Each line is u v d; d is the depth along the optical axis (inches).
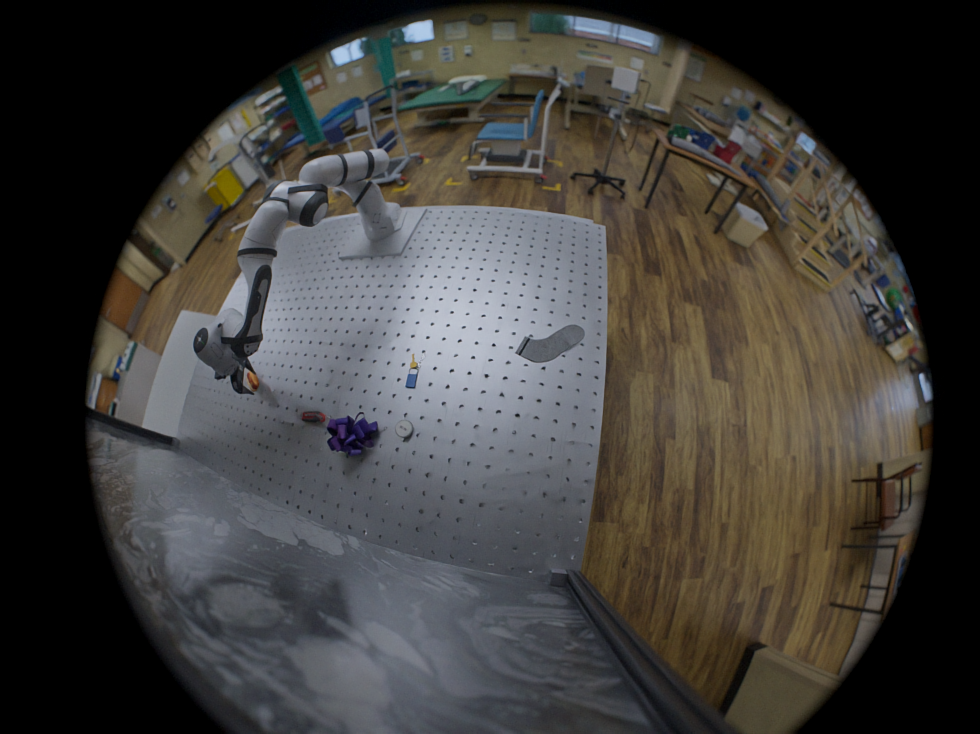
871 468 52.54
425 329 33.16
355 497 28.31
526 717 6.69
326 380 31.75
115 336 43.20
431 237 37.45
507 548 27.13
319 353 32.75
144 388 35.86
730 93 56.90
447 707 6.72
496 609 17.51
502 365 31.85
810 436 56.97
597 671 10.18
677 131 47.59
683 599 48.57
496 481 28.79
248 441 29.83
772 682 27.20
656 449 57.08
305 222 19.87
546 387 31.19
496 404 30.75
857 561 43.59
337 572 16.63
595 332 32.91
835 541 47.65
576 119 104.78
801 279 74.56
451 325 33.23
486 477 28.89
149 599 3.00
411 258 36.36
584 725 6.15
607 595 49.78
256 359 33.00
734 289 69.24
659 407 59.36
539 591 22.78
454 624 14.07
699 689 40.83
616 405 59.50
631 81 34.51
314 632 8.72
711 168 51.23
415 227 37.69
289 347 33.21
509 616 16.60
